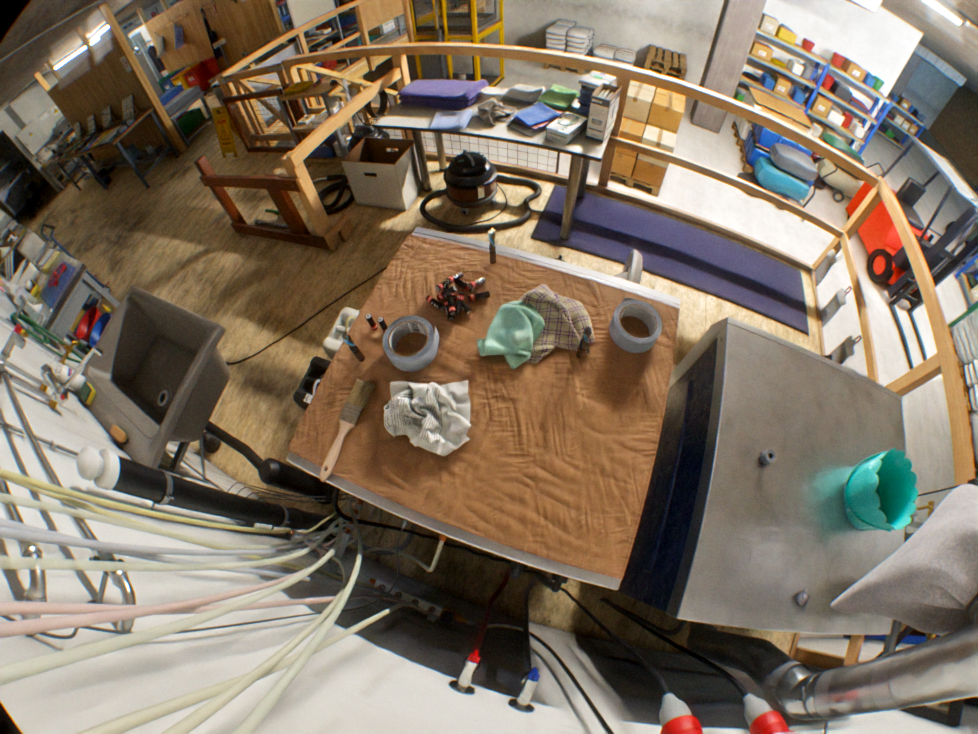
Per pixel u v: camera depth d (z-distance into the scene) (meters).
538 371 0.786
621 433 0.730
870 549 0.582
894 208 1.294
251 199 2.610
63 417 0.610
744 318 2.053
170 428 0.864
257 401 1.844
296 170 1.675
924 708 0.346
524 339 0.782
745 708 0.420
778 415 0.738
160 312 1.068
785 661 0.521
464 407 0.747
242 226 2.287
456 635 0.908
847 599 0.453
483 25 4.384
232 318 2.083
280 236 2.266
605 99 1.436
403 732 0.347
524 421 0.742
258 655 0.372
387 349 0.759
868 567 0.563
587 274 0.894
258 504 0.968
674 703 0.413
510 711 0.514
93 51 1.622
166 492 0.592
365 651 0.575
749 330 0.832
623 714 0.581
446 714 0.441
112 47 1.637
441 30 4.260
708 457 0.735
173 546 0.526
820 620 0.531
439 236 0.950
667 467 0.991
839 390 0.760
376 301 0.864
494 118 1.743
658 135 3.750
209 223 2.527
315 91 2.031
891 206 1.320
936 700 0.165
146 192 2.975
